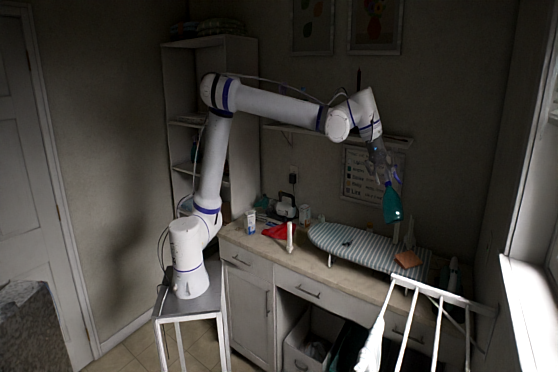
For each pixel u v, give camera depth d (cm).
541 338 56.8
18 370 130.6
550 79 70.2
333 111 103.8
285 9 190.4
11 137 149.7
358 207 192.7
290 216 205.3
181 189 256.5
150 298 250.8
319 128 106.7
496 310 87.2
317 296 151.9
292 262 162.9
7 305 132.0
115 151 205.7
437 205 162.9
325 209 207.9
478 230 152.6
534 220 79.0
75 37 170.6
